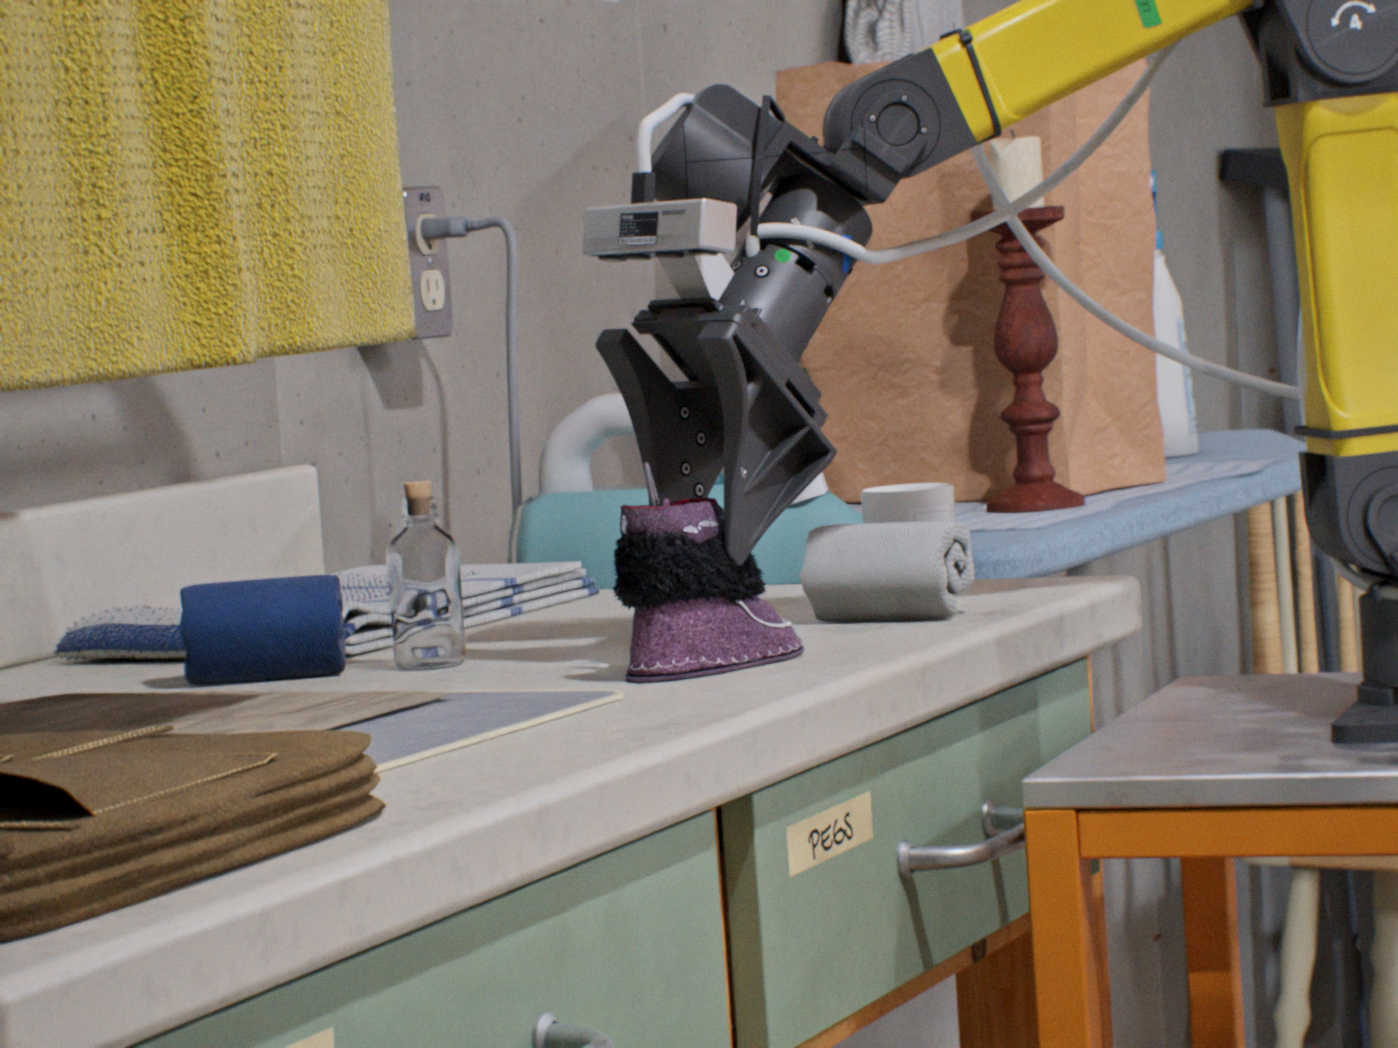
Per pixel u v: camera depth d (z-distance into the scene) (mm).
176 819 1323
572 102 2903
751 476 1895
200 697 1875
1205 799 1867
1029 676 2064
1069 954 1898
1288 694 2155
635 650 1866
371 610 2108
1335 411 1983
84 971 1212
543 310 2845
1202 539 4405
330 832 1420
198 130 1582
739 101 1940
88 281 1527
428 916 1425
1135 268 2964
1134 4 1958
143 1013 1242
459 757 1630
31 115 1495
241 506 2395
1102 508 2771
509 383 2549
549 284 2856
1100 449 2947
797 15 3324
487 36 2776
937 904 1951
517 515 2527
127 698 1894
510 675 1939
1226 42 4565
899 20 3361
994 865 2032
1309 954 3937
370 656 2084
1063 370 2875
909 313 2943
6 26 1479
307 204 1684
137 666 2119
